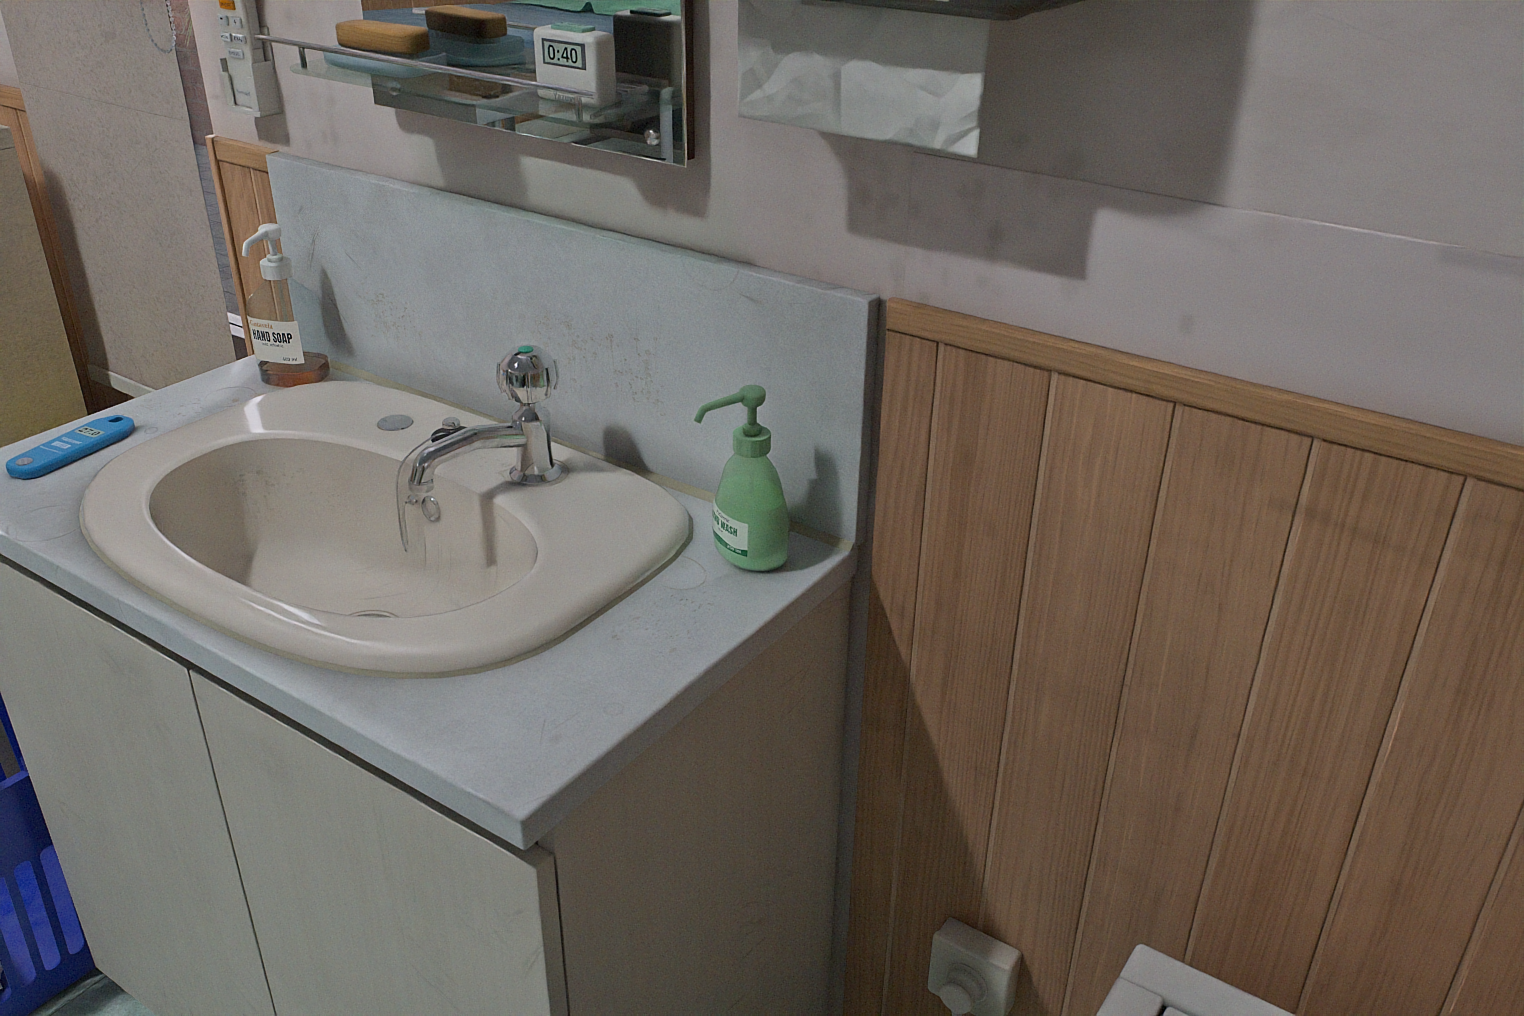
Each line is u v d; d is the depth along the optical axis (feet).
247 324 5.384
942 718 4.064
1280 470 3.112
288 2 4.499
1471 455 2.841
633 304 4.044
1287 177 2.863
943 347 3.520
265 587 4.415
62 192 5.708
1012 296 3.359
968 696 3.966
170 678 3.790
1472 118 2.617
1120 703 3.660
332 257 4.820
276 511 4.534
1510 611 2.938
